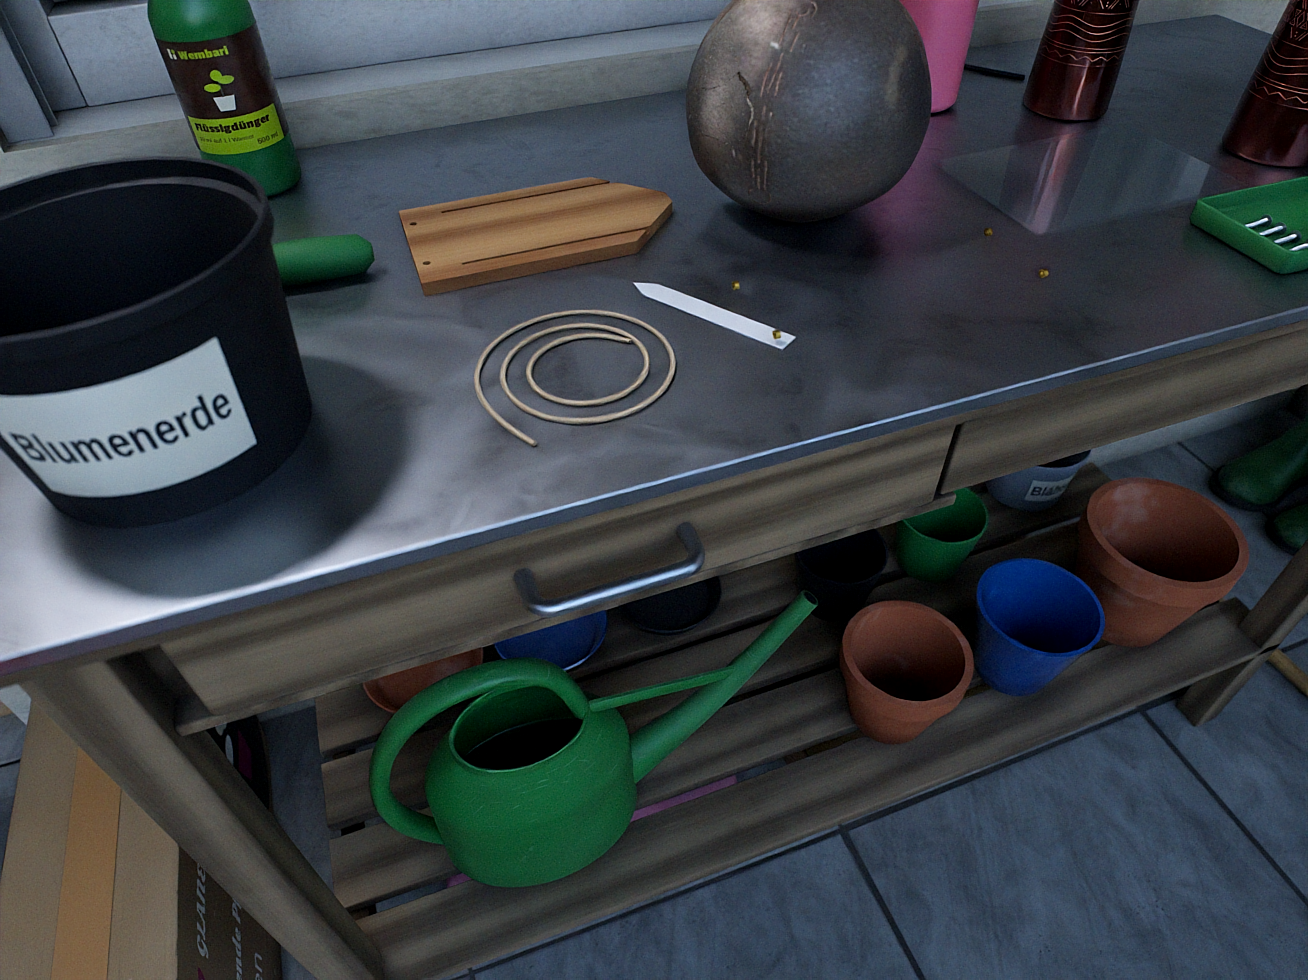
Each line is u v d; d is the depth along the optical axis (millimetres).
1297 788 1150
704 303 544
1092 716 1014
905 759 980
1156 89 806
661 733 892
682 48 815
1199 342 518
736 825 928
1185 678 1049
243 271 369
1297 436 1508
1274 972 987
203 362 371
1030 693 1030
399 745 729
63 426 358
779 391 481
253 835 559
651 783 964
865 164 544
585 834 847
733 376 491
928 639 990
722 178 578
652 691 836
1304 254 553
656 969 1006
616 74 803
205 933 826
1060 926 1032
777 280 566
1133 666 1063
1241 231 577
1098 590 1041
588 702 814
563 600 465
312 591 398
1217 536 1033
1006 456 583
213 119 614
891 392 479
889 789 954
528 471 437
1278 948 1006
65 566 396
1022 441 578
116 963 743
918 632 995
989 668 1020
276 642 452
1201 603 968
